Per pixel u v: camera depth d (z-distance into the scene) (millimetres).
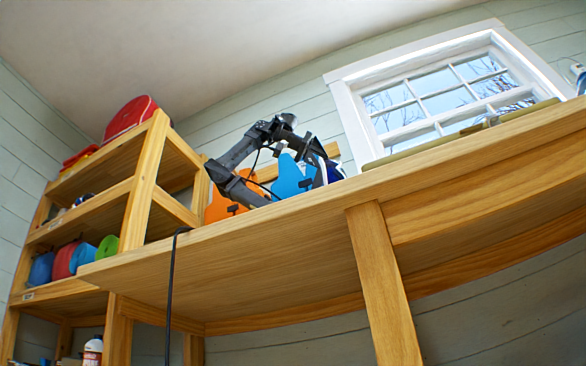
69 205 1807
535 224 769
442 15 1692
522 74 1287
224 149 1803
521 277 803
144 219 1081
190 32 1693
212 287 809
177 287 793
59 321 1430
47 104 1846
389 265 447
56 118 1914
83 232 1358
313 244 641
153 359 1202
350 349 930
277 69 1999
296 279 813
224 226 577
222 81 2024
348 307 976
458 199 471
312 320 1012
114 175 1658
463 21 1580
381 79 1699
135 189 1089
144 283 756
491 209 435
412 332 377
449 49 1533
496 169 465
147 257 625
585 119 396
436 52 1555
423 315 892
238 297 904
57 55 1601
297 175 1289
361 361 893
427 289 857
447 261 875
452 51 1549
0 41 1372
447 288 831
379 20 1748
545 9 1347
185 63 1865
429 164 466
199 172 1606
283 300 976
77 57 1655
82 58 1671
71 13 1407
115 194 1147
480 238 767
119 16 1511
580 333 608
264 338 1074
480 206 447
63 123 1975
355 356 910
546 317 696
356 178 512
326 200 514
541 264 787
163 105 2112
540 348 657
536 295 748
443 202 481
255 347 1068
